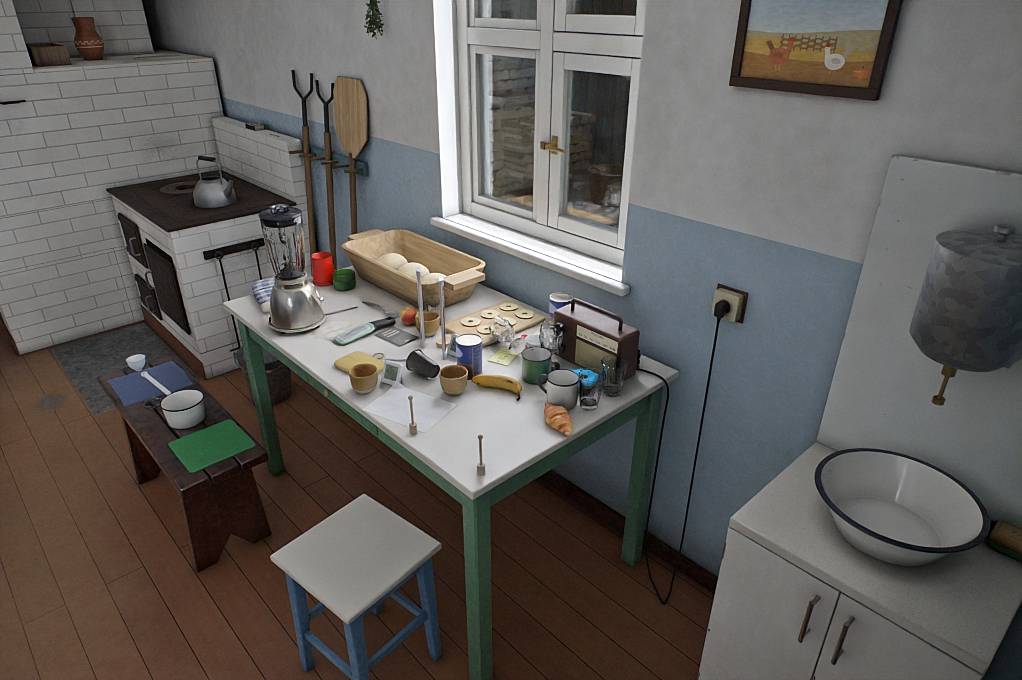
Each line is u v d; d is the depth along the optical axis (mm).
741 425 1921
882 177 1441
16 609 2152
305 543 1789
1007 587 1309
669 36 1703
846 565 1361
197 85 3781
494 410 1793
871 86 1383
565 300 2154
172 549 2380
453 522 2495
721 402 1948
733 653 1615
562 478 2624
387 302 2411
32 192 3432
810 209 1578
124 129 3613
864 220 1496
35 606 2162
